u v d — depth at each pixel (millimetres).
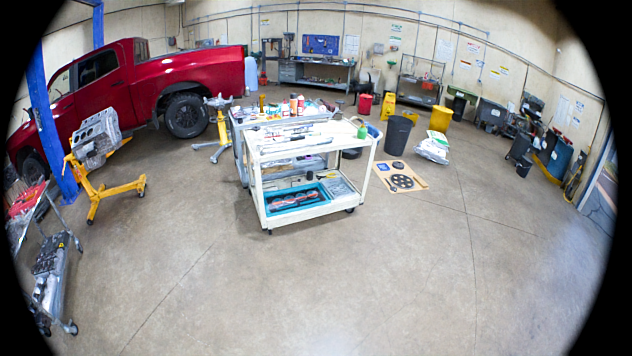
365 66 6167
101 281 1356
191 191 2484
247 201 2397
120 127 2819
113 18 4291
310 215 1991
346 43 5968
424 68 5469
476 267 1725
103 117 1666
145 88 2722
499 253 1829
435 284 1626
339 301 1540
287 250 1909
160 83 2811
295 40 6481
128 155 3173
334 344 1272
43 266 858
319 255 1880
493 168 3336
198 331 1255
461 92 4779
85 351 760
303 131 1836
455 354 1108
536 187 2931
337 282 1672
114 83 2377
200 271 1661
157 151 3274
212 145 3296
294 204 2017
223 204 2337
